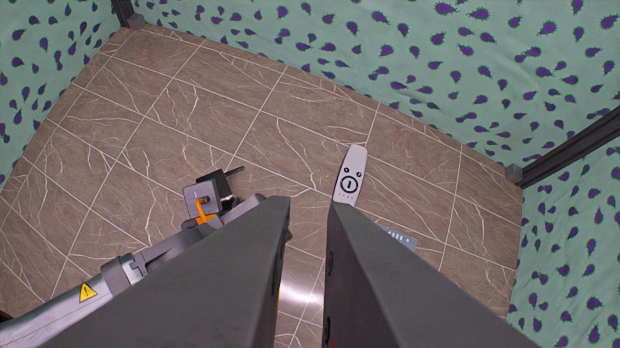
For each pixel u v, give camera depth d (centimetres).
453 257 57.0
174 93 61.5
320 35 57.4
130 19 64.8
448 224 59.7
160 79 62.5
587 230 39.9
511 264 58.3
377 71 60.7
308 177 58.8
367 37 53.5
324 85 68.3
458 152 67.5
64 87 56.6
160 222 50.6
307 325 48.0
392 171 62.3
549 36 34.4
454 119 63.2
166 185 53.5
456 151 67.5
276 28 59.5
